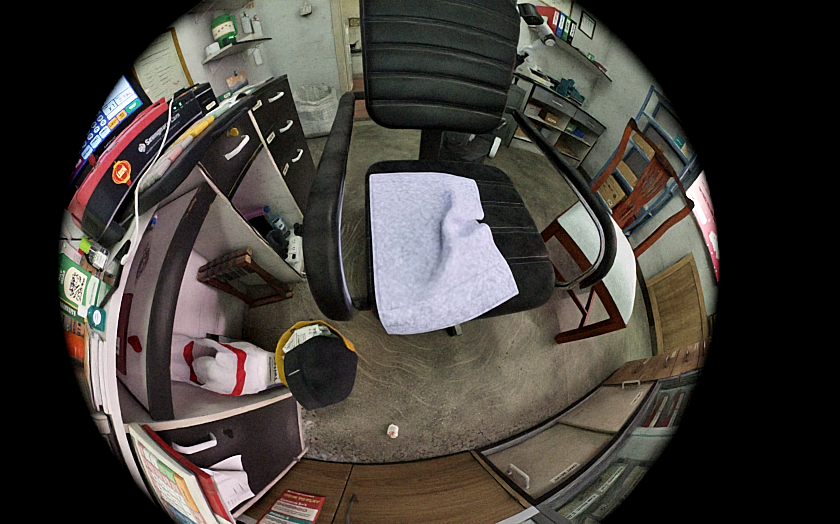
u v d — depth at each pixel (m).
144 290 0.168
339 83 1.178
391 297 0.355
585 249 0.445
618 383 0.395
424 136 0.578
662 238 0.482
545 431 0.456
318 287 0.208
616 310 0.367
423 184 0.470
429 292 0.343
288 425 0.492
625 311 0.334
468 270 0.371
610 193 0.971
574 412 0.451
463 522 0.152
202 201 0.274
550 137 1.308
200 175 0.258
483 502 0.205
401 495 0.305
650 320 0.630
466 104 0.410
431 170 0.501
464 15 0.152
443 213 0.428
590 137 1.064
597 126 0.827
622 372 0.452
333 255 0.198
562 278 0.705
